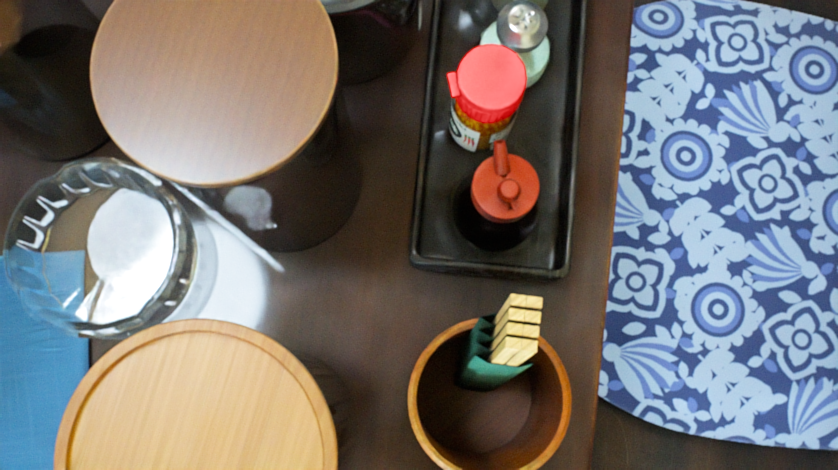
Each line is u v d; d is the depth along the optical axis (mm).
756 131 795
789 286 773
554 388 427
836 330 764
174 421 323
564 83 549
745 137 794
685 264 776
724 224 780
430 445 399
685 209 782
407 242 537
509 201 454
